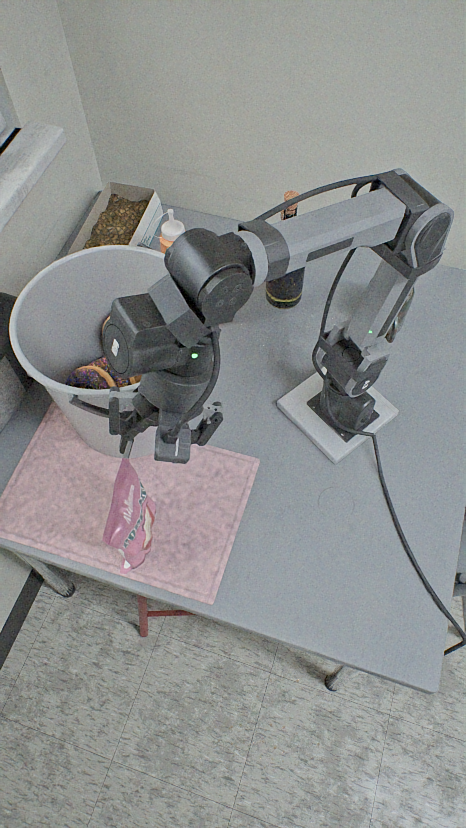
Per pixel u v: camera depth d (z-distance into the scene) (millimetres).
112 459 1003
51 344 959
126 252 922
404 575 902
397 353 1105
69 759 1432
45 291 907
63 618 1596
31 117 1060
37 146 1018
